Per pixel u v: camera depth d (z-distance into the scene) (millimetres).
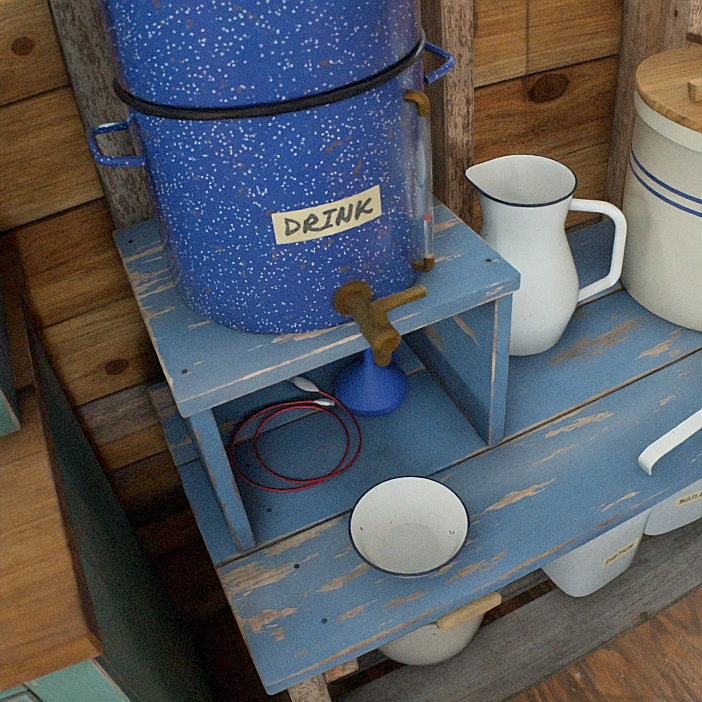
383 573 743
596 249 1111
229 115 510
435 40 874
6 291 715
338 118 531
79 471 799
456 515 751
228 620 1356
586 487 796
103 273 1017
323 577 745
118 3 486
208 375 629
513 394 908
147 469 1274
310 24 478
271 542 783
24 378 616
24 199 902
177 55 490
